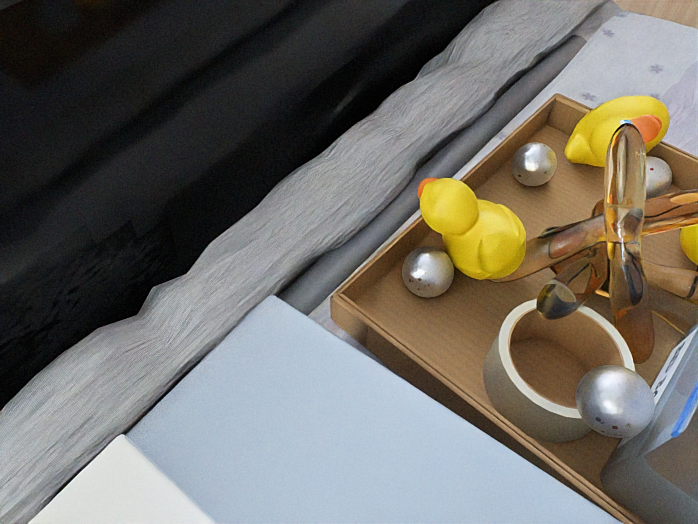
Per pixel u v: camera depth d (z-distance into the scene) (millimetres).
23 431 377
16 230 340
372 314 421
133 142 384
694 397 264
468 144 661
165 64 363
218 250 491
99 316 487
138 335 440
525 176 490
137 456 238
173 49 361
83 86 316
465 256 400
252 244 496
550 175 489
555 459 317
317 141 673
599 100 607
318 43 523
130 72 341
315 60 539
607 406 287
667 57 638
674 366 343
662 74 625
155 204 456
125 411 418
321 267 539
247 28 415
